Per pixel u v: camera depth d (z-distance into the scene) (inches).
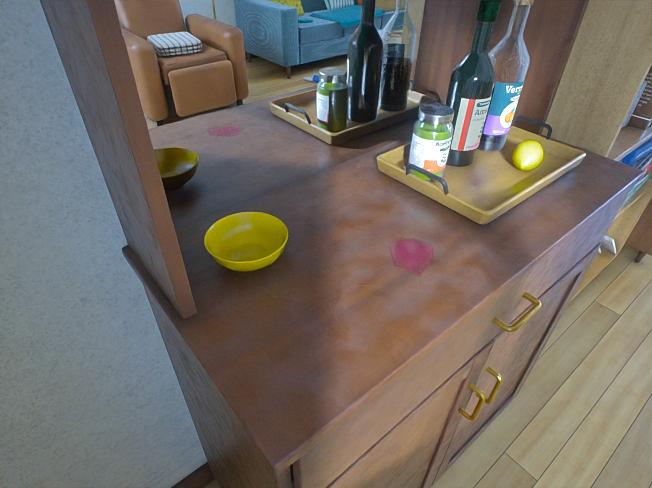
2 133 19.39
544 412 54.93
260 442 16.14
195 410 33.31
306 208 28.78
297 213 28.30
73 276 25.16
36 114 19.88
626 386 58.05
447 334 20.75
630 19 31.98
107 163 19.92
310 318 21.06
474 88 29.11
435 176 28.08
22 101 19.28
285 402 17.46
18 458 29.23
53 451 30.98
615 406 55.67
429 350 20.16
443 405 30.11
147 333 31.18
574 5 31.81
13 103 19.10
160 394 35.49
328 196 30.01
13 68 18.47
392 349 19.62
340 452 19.68
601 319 67.60
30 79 19.06
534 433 52.70
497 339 29.48
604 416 54.55
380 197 29.97
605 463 49.87
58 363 27.50
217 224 24.39
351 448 20.45
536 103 36.91
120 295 27.99
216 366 18.79
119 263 26.74
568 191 30.88
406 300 22.09
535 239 26.31
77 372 28.84
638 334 65.25
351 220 27.72
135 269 23.91
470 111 30.12
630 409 55.35
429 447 34.60
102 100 15.47
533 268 25.99
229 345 19.71
